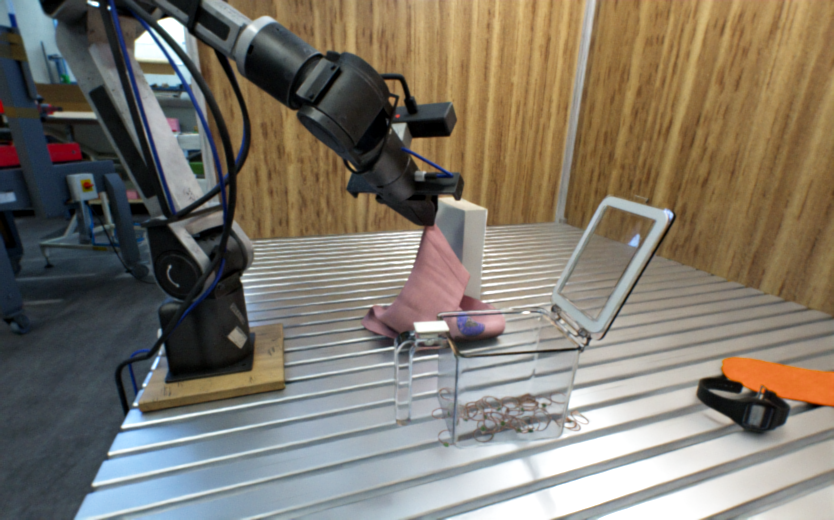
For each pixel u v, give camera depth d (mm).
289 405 428
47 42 4264
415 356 526
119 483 336
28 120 1945
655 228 326
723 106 815
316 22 931
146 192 406
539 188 1267
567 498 328
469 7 1026
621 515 314
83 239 2821
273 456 362
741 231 803
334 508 314
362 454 367
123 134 389
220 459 359
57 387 1611
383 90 361
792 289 729
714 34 820
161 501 317
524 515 312
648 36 963
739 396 468
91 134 2879
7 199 1921
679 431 405
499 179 1212
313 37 938
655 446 385
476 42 1060
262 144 978
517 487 338
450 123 444
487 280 796
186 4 344
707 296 744
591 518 324
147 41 4503
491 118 1141
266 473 344
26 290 2508
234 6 873
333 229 1101
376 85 354
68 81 4248
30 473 1218
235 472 344
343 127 347
